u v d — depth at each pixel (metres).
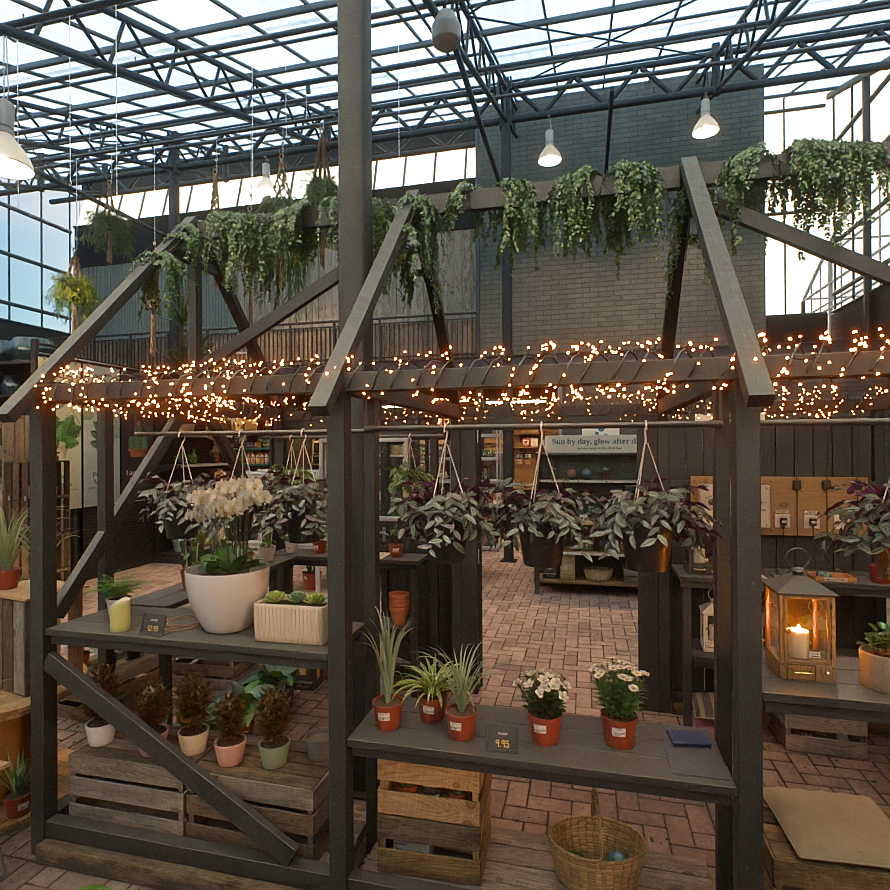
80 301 6.268
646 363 1.849
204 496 2.338
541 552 2.084
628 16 6.730
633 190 2.824
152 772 2.412
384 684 2.180
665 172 2.788
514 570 8.026
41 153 10.816
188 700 2.502
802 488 3.507
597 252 9.742
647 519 1.962
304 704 3.875
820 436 3.529
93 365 7.654
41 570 2.438
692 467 3.706
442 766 2.037
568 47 7.616
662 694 3.716
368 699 2.441
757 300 9.145
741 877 1.780
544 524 2.102
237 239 3.440
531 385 1.941
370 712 2.314
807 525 3.492
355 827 2.463
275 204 5.524
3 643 2.802
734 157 2.690
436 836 2.157
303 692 4.063
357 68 2.879
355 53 2.882
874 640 1.832
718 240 2.211
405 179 11.433
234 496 2.660
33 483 2.448
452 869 2.144
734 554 1.810
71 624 2.498
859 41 6.518
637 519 1.957
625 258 9.632
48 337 12.692
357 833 2.424
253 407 4.002
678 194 2.852
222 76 7.524
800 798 2.064
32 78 6.982
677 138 9.436
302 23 6.102
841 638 3.500
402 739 2.098
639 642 3.752
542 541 2.078
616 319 9.666
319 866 2.166
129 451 8.249
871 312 9.978
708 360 1.805
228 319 12.247
